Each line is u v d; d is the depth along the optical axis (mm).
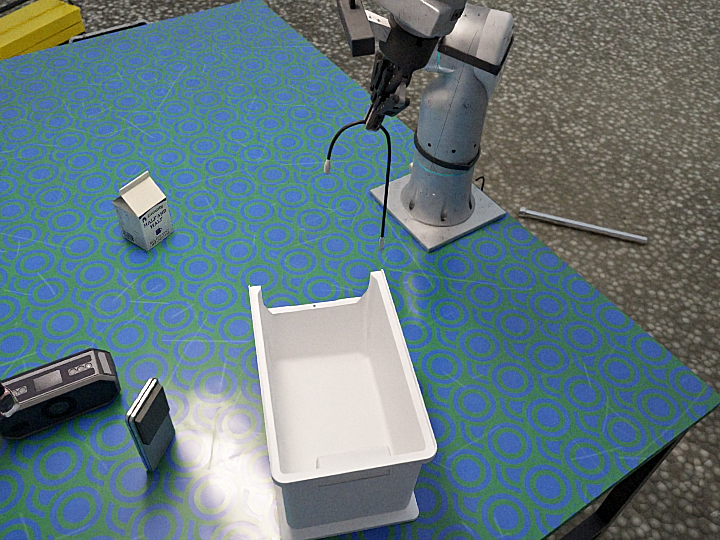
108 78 1692
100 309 1187
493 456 1027
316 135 1567
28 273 1237
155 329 1163
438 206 1334
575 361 1156
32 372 1002
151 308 1194
